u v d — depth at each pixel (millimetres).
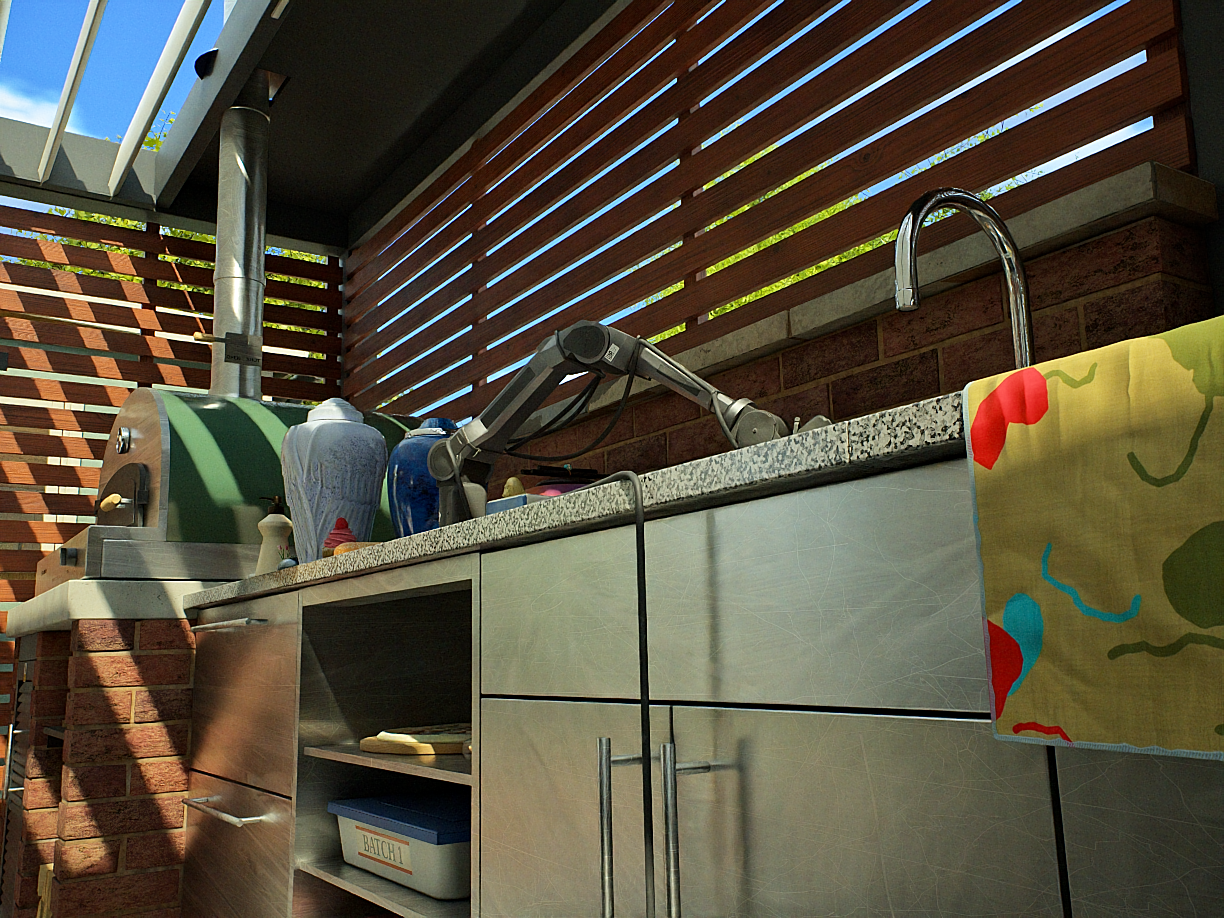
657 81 2413
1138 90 1449
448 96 3278
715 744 864
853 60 1900
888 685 720
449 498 1558
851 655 750
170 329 3764
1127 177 1319
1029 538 598
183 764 2301
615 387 2237
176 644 2330
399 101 3302
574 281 2652
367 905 1745
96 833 2195
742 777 835
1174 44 1436
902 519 721
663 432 2140
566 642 1067
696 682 891
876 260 1815
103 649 2252
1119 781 584
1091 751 598
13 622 3101
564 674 1065
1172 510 523
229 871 1983
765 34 2109
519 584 1157
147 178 3757
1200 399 523
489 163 3109
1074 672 565
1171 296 1311
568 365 1517
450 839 1373
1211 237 1362
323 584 1685
